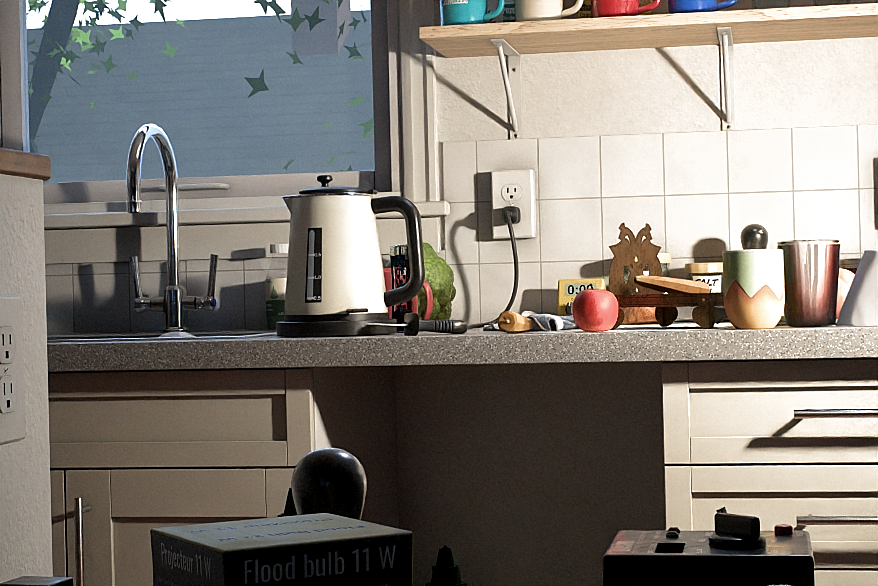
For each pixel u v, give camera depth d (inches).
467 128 120.12
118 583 101.10
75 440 101.54
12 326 53.83
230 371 99.51
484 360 95.25
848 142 115.19
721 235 116.71
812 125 115.91
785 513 94.21
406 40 120.39
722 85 116.78
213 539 33.04
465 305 119.87
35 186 59.09
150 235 123.80
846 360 93.30
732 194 116.57
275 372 99.03
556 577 119.12
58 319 125.25
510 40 112.51
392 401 119.92
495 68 119.76
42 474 59.07
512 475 119.64
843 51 115.53
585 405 118.72
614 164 117.99
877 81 115.14
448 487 120.46
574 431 118.86
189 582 33.11
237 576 31.68
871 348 91.52
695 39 114.16
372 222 102.62
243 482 99.39
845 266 112.60
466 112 120.13
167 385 100.19
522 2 111.55
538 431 119.31
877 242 114.88
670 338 93.41
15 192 57.50
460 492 120.30
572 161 118.50
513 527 119.65
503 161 119.36
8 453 56.48
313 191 101.55
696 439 94.75
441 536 120.56
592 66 118.55
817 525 93.90
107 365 99.18
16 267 57.43
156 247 123.73
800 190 115.76
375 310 101.72
